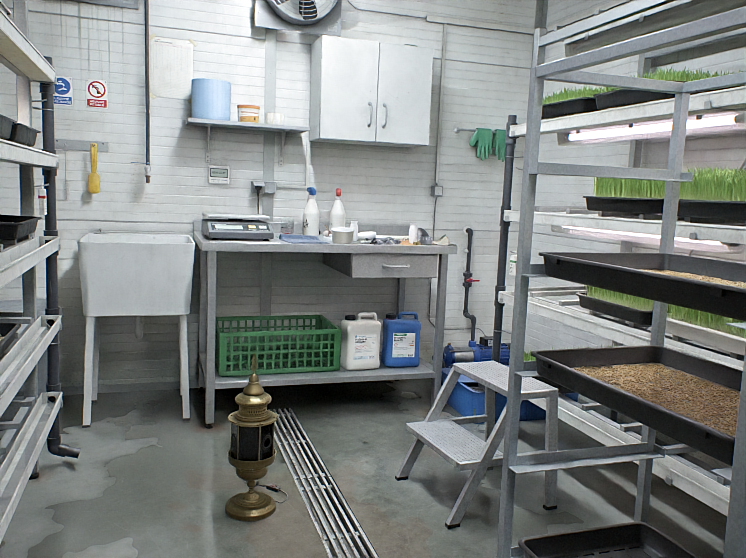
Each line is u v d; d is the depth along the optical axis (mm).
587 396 1436
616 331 2347
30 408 2442
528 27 4102
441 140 4027
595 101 2641
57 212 3439
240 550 2128
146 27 3397
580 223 2545
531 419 3465
